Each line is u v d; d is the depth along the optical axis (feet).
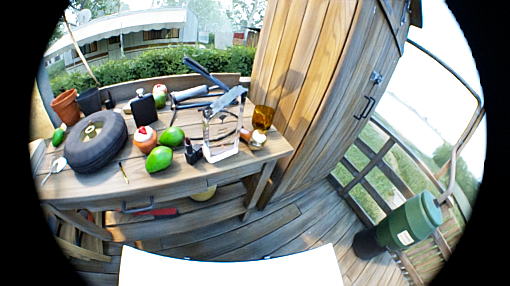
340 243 2.946
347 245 2.878
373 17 0.874
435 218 0.956
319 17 1.157
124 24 5.609
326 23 1.117
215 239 2.718
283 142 1.659
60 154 0.565
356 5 0.771
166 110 1.677
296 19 1.435
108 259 1.159
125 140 1.038
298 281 0.698
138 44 10.040
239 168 1.299
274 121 2.307
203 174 1.109
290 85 1.836
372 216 5.185
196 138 1.380
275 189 2.628
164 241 2.281
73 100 0.832
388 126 19.124
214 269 0.706
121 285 0.300
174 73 8.172
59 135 0.601
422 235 1.081
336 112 1.719
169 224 1.933
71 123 0.881
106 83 5.058
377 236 2.206
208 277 0.644
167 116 1.584
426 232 1.024
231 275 0.696
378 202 3.074
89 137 0.759
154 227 1.778
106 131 0.812
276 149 1.538
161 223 1.889
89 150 0.627
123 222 1.563
